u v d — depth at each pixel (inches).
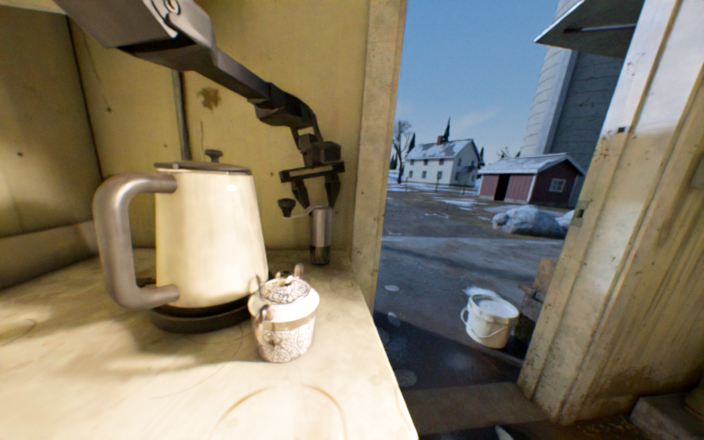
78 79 18.27
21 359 9.06
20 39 14.66
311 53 20.25
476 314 59.38
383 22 19.83
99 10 6.53
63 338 10.25
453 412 41.52
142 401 7.76
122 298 8.61
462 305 78.52
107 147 19.96
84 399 7.71
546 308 42.50
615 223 33.08
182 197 10.24
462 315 67.47
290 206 15.30
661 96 28.98
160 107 19.72
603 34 50.27
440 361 53.33
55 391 7.91
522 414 42.02
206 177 10.43
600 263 34.68
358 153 23.19
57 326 10.95
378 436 7.18
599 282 34.74
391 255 125.21
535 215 204.61
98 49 18.10
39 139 15.81
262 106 13.97
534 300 58.43
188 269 10.76
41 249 15.53
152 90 19.32
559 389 39.90
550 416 41.27
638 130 30.97
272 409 7.78
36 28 15.47
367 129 22.05
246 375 9.00
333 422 7.50
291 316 9.08
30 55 15.19
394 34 20.20
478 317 59.64
